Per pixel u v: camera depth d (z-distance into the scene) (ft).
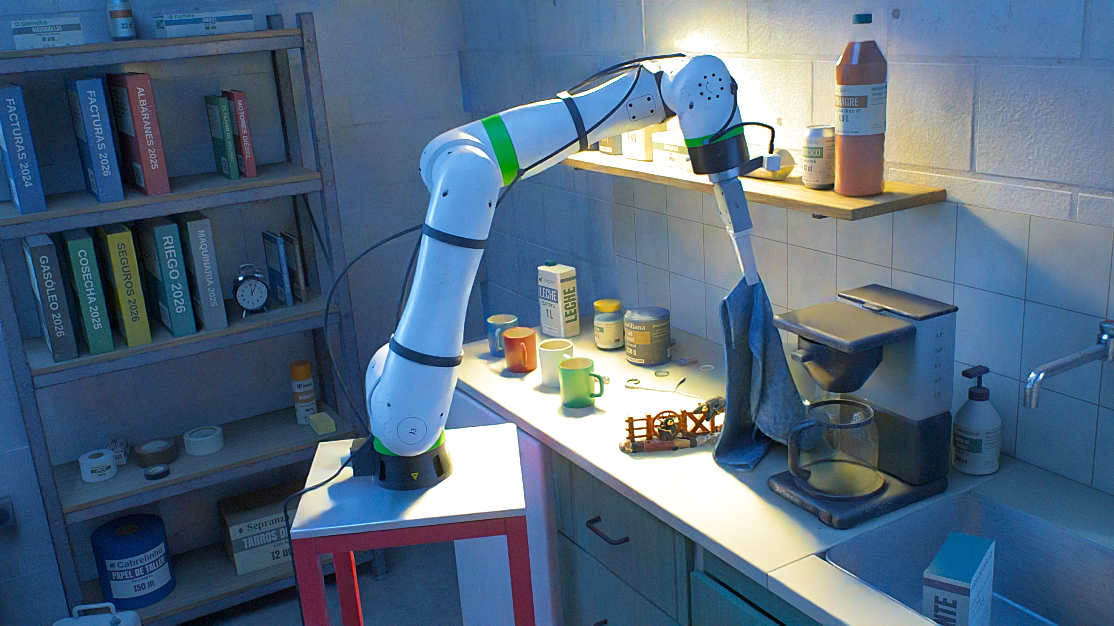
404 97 11.326
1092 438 5.773
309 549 5.970
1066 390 5.852
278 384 11.335
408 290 11.854
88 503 9.463
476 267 5.583
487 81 11.288
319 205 11.118
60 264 9.972
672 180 7.368
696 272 8.645
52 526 9.343
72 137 9.782
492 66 11.113
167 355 9.523
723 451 6.550
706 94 5.666
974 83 6.008
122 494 9.599
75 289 9.340
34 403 9.041
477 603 9.054
